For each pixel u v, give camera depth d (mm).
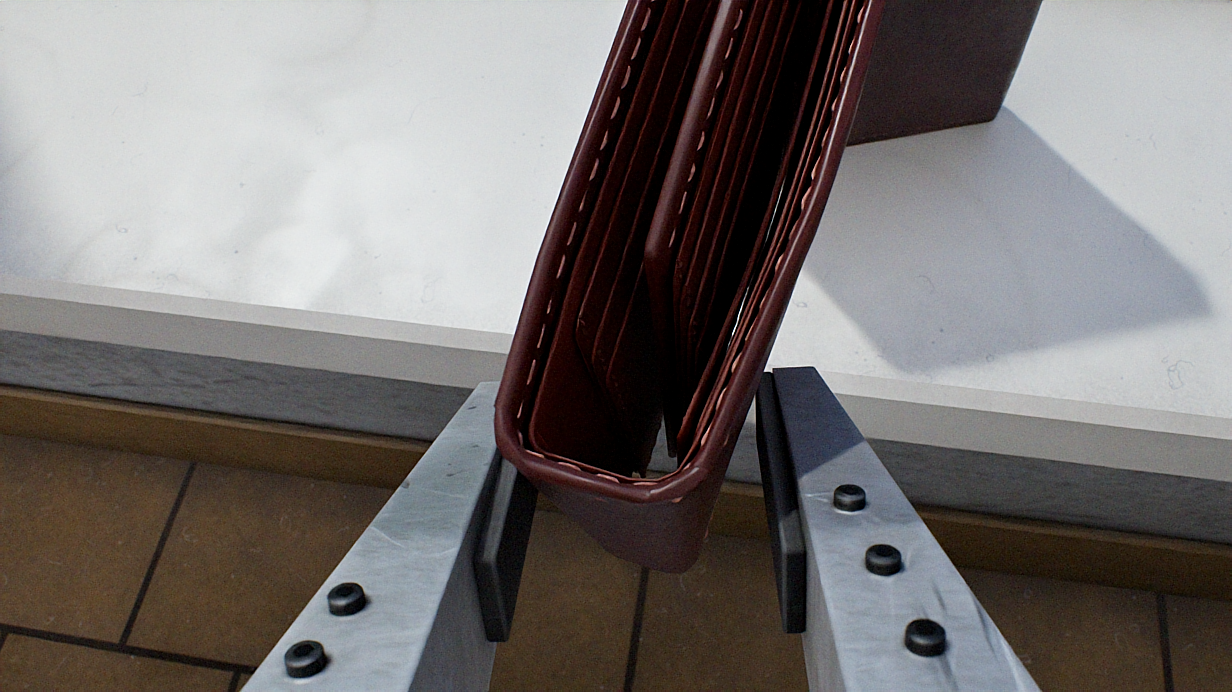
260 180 298
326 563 809
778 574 90
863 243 278
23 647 782
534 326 85
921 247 276
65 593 803
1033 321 263
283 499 839
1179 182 285
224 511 835
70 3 343
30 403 795
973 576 784
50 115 315
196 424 776
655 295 95
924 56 267
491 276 277
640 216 109
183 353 688
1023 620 765
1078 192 284
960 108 289
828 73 101
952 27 260
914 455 647
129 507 840
